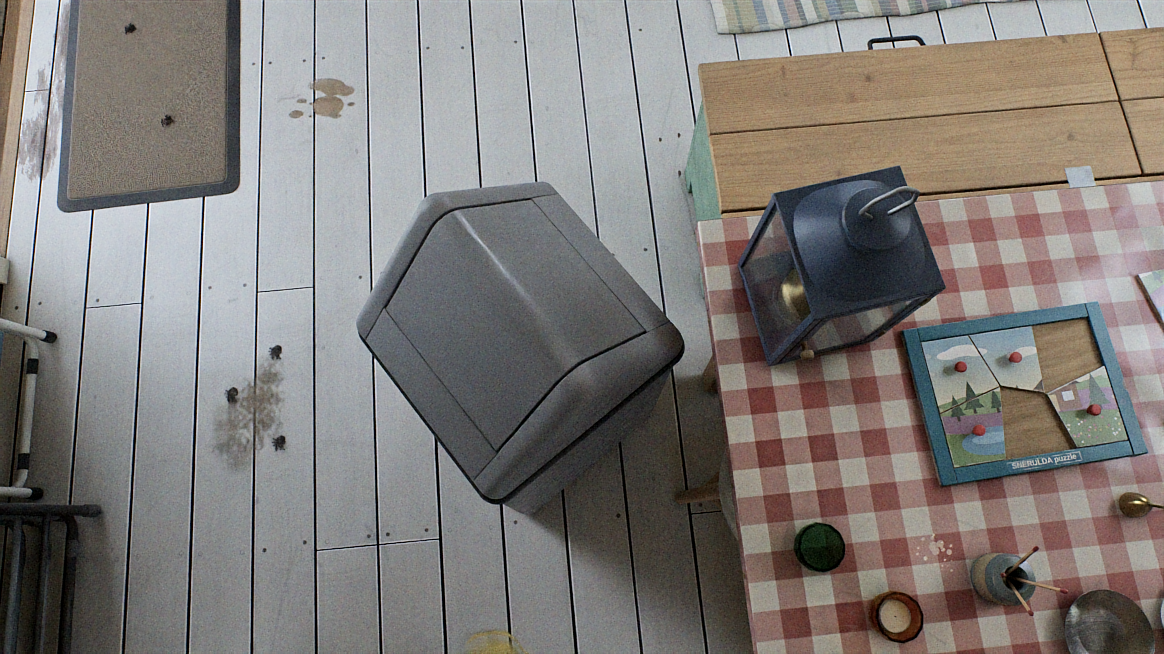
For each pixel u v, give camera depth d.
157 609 1.711
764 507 1.038
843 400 1.076
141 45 2.077
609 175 1.986
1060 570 1.016
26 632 1.698
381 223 1.952
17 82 2.061
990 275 1.124
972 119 1.526
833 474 1.049
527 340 1.003
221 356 1.863
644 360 1.096
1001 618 1.000
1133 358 1.091
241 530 1.756
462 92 2.050
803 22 2.094
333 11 2.117
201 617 1.707
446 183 1.981
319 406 1.830
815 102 1.536
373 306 1.165
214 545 1.747
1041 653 0.989
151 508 1.769
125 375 1.850
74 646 1.691
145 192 1.968
